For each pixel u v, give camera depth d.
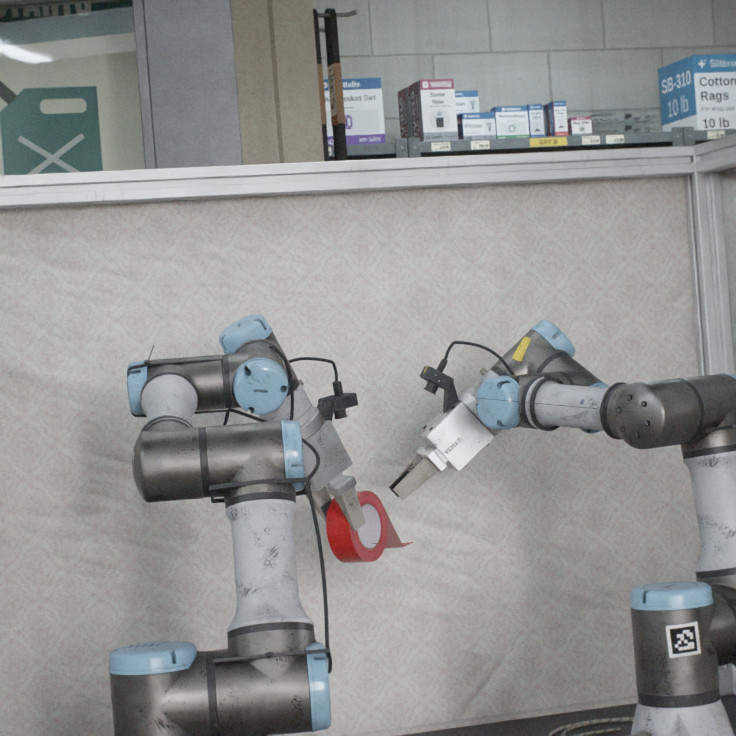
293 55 3.129
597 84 6.262
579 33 6.246
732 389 2.148
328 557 2.598
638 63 6.305
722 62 5.936
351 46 6.023
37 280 2.489
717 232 2.733
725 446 2.127
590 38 6.257
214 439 1.952
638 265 2.740
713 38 6.385
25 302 2.484
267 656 1.874
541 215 2.697
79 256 2.506
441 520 2.646
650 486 2.739
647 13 6.317
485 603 2.663
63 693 2.490
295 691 1.868
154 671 1.858
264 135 3.112
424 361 2.643
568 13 6.236
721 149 2.662
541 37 6.208
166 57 2.825
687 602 2.026
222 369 2.149
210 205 2.558
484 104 6.148
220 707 1.863
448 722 2.644
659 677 2.032
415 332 2.640
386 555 2.622
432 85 5.657
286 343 2.586
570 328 2.707
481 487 2.664
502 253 2.679
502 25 6.170
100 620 2.506
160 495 1.953
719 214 2.735
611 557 2.720
